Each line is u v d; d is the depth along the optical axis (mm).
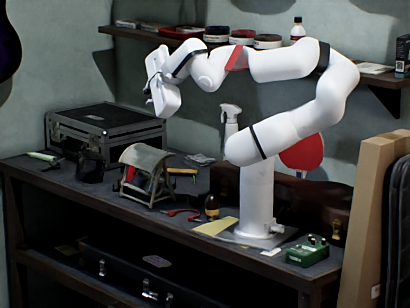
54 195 3884
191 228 2982
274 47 3161
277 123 2682
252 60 2707
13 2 3589
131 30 3608
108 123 3591
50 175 3485
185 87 3676
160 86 2882
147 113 3720
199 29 3480
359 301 2663
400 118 2996
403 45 2791
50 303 3977
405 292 2678
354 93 3105
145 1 3746
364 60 3052
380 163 2603
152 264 3311
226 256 2835
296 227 2969
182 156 3689
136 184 3228
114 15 3898
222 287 3131
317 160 3144
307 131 2717
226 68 2792
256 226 2866
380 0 2965
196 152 3703
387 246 2700
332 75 2628
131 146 3243
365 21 3020
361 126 3111
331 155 3224
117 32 3621
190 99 3669
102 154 3513
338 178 3221
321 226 2896
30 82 3705
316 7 3149
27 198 3800
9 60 3467
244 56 2804
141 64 3836
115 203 3203
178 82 2849
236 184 3148
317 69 2716
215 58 2801
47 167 3531
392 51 2970
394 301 2676
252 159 2735
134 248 3446
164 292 3212
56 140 3722
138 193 3293
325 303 3014
